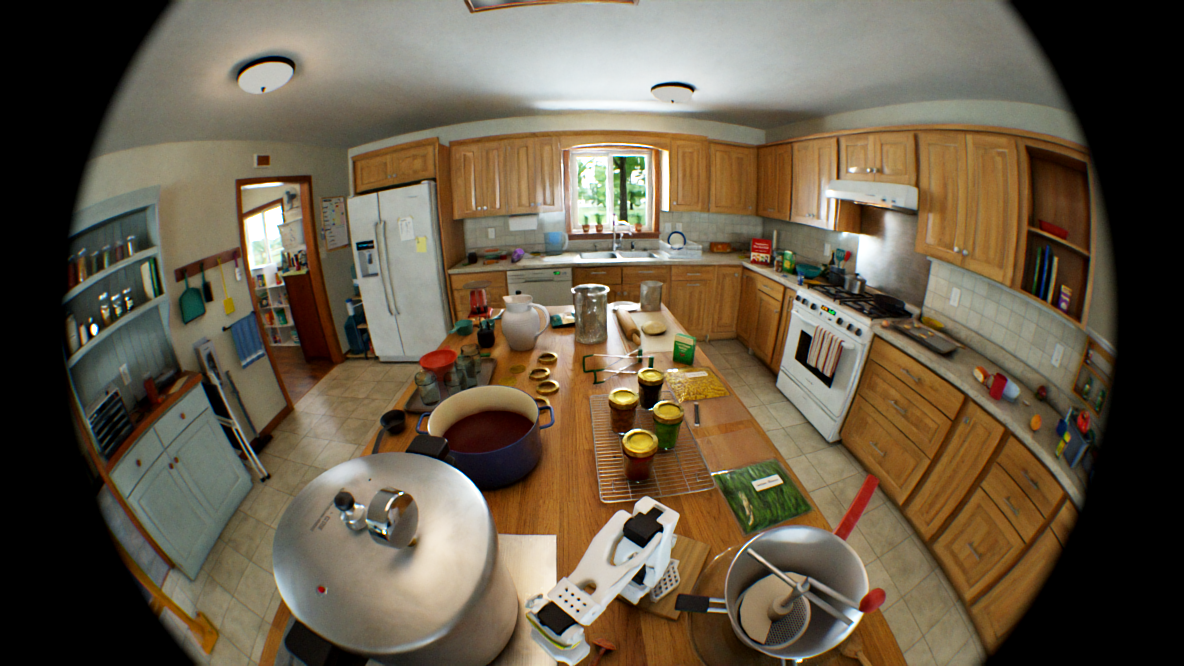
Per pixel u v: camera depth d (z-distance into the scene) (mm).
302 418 2033
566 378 1099
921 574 646
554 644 224
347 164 2938
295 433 1841
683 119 3095
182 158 713
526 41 1338
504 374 1126
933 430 939
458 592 229
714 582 413
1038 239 420
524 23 1134
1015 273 558
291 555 196
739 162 2989
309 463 1592
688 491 627
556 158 2907
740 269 3139
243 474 1113
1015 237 520
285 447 1667
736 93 2072
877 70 973
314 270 2619
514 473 645
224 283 1386
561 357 1244
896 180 1311
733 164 2996
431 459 415
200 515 606
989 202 651
